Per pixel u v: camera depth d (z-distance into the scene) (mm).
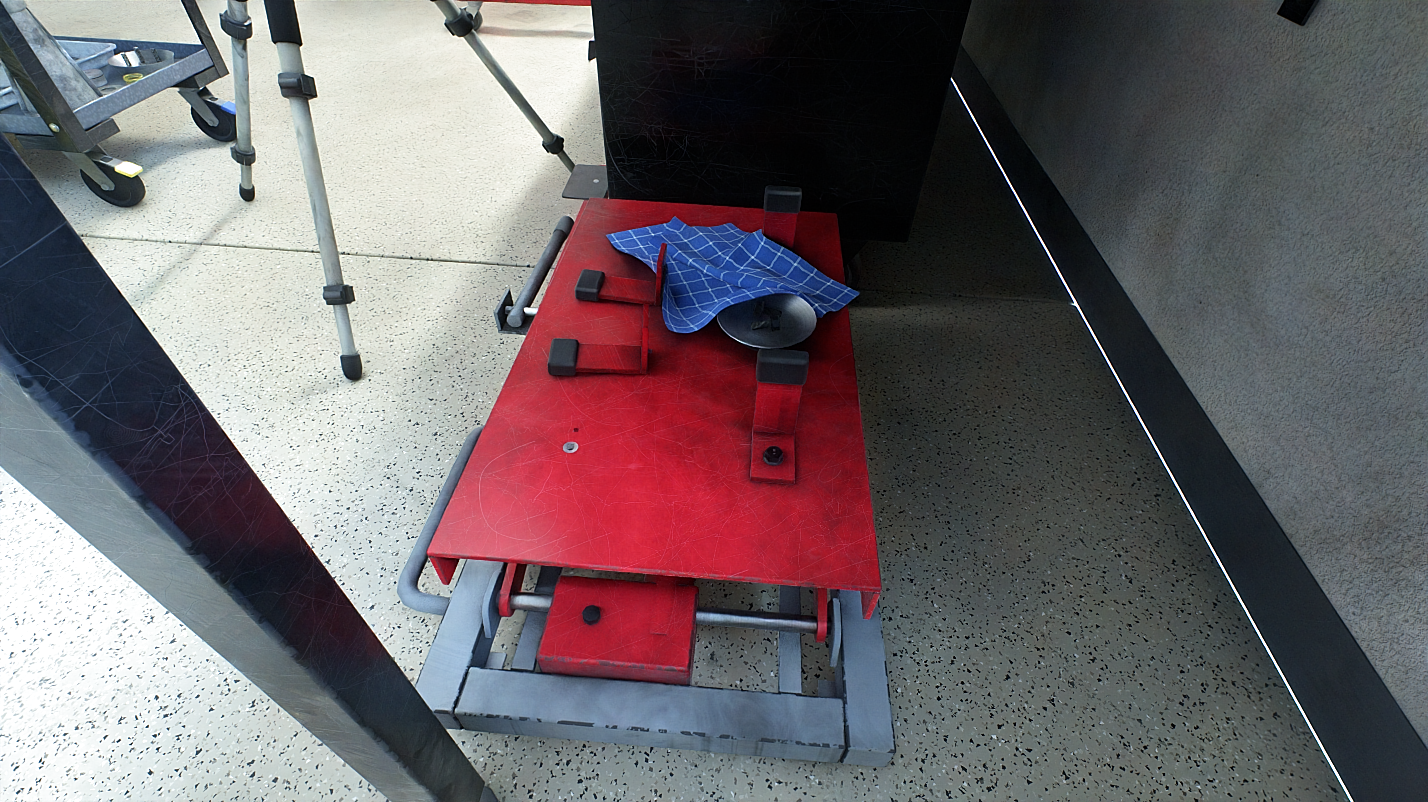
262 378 972
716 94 854
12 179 168
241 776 594
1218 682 688
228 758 604
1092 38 1203
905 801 598
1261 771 626
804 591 748
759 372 498
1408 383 589
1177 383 896
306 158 884
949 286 1212
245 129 1210
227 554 250
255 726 625
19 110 1244
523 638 568
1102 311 1096
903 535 808
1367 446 623
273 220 1301
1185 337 891
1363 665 608
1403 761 567
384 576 744
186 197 1356
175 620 698
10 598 710
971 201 1463
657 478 520
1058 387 1018
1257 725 657
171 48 1470
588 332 651
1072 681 683
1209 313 848
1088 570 781
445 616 580
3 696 637
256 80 1851
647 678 543
